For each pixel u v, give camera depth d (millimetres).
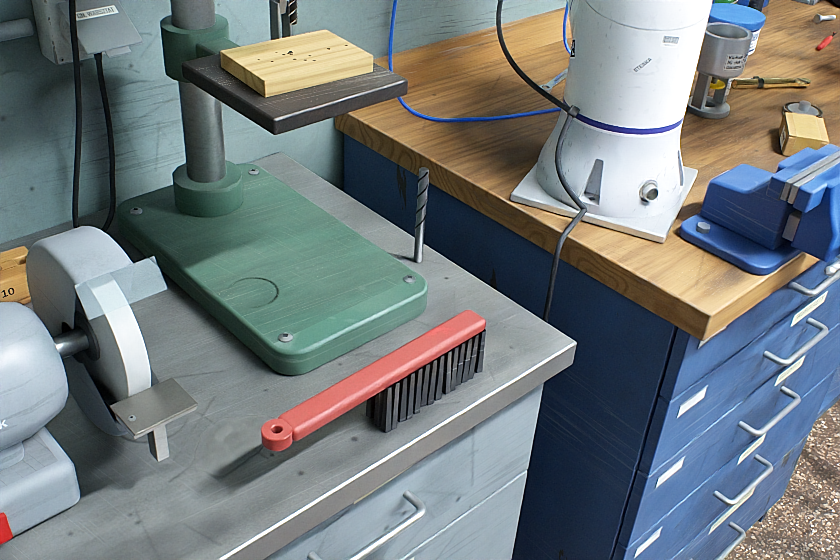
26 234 1177
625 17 1053
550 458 1362
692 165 1337
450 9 1518
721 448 1402
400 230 1235
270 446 804
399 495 989
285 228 1156
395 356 901
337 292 1049
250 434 903
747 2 1971
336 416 841
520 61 1638
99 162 1201
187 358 992
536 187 1228
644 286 1088
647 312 1115
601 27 1077
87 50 994
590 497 1324
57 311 811
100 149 1194
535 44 1690
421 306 1069
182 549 786
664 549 1448
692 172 1291
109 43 1010
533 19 1653
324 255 1111
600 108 1123
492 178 1268
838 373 2074
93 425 901
